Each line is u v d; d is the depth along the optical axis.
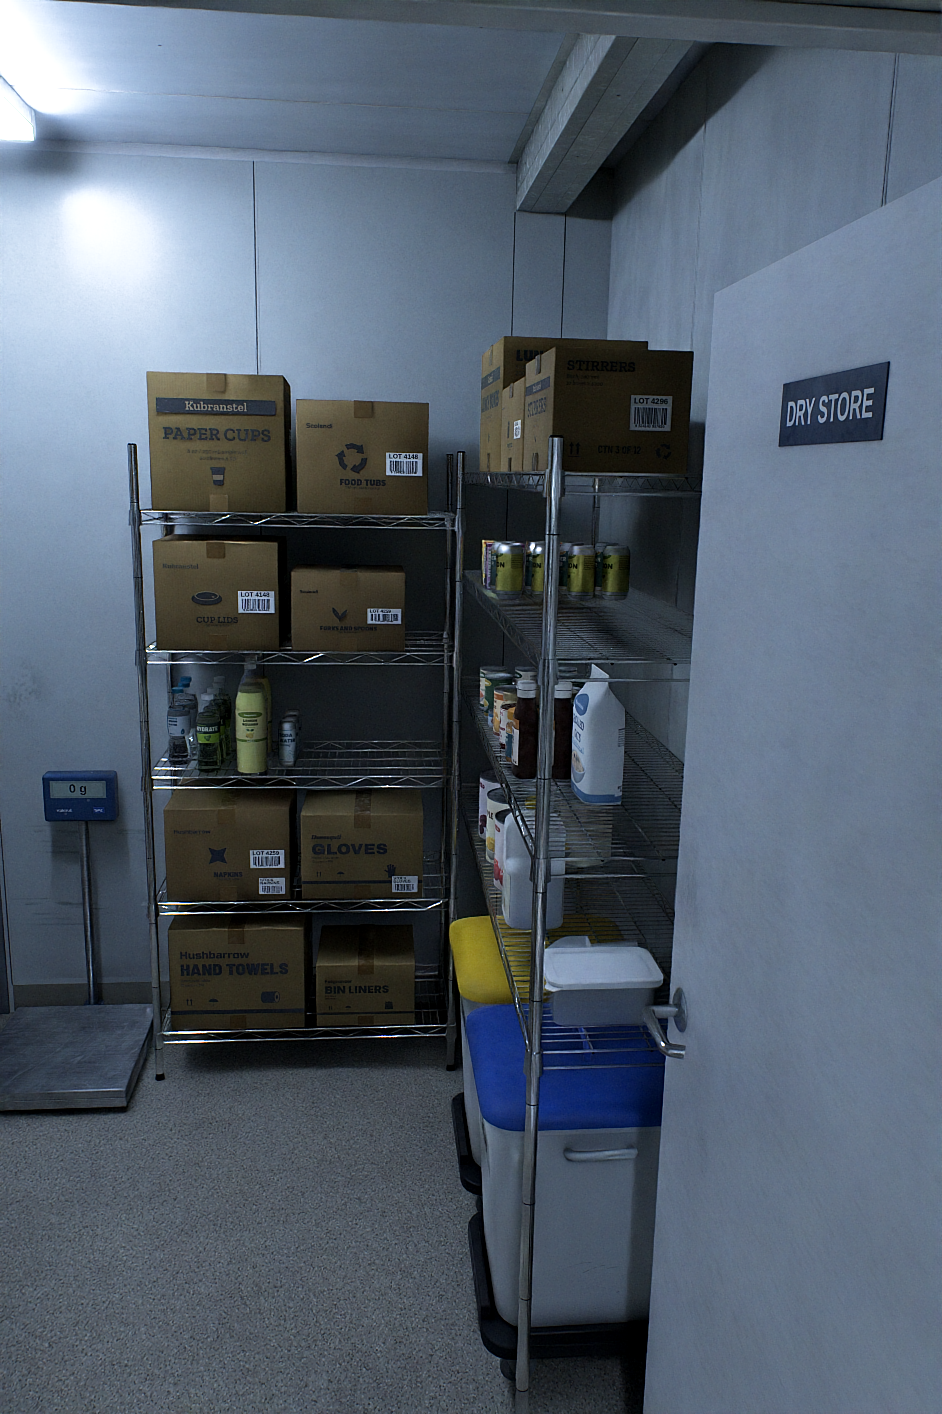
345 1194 2.773
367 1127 3.059
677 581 2.604
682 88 2.569
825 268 1.141
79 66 2.543
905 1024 0.972
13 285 3.186
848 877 1.087
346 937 3.465
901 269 0.979
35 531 3.339
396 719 3.572
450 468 3.387
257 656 3.485
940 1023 0.912
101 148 3.130
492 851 2.837
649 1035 2.293
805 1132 1.193
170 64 2.518
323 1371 2.226
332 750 3.443
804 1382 1.196
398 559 3.462
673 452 1.847
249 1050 3.452
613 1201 2.104
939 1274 0.914
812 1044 1.175
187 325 3.255
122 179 3.154
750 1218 1.365
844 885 1.096
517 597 2.652
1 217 3.145
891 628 0.998
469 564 3.487
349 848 3.195
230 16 2.244
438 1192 2.789
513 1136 2.054
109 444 3.305
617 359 1.803
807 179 1.839
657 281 2.790
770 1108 1.297
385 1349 2.285
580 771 2.161
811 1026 1.177
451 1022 3.323
